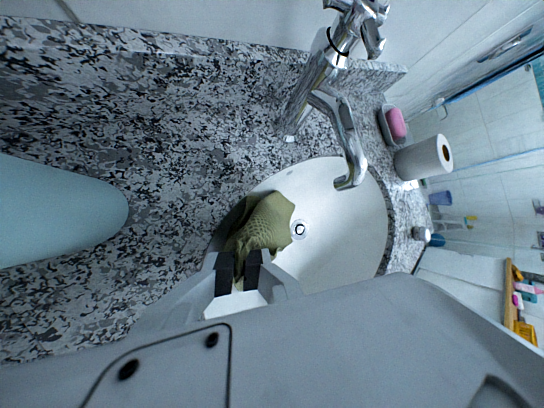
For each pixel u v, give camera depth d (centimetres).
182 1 9.7
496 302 120.1
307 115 17.6
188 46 11.3
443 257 179.0
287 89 20.7
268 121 21.5
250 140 19.7
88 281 11.3
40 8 7.4
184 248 14.7
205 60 12.2
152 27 10.1
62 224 7.8
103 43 8.8
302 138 24.3
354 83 28.2
